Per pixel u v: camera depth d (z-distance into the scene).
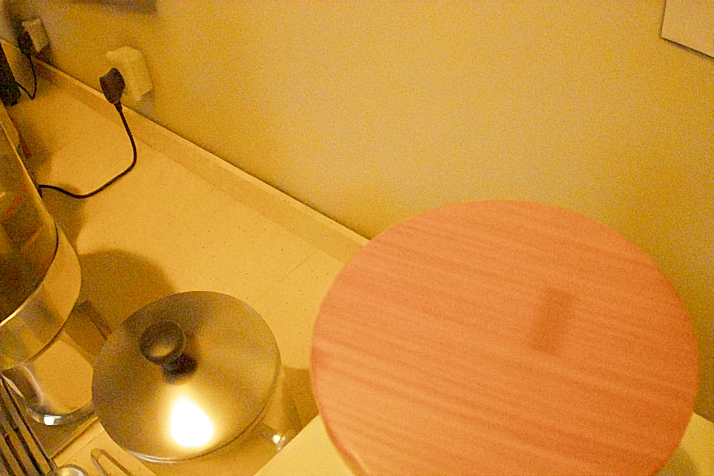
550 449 0.105
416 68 0.447
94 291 0.726
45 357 0.502
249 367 0.419
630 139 0.341
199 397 0.397
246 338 0.440
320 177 0.660
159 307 0.475
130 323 0.465
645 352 0.118
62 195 0.910
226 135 0.769
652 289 0.131
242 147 0.756
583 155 0.380
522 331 0.128
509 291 0.137
